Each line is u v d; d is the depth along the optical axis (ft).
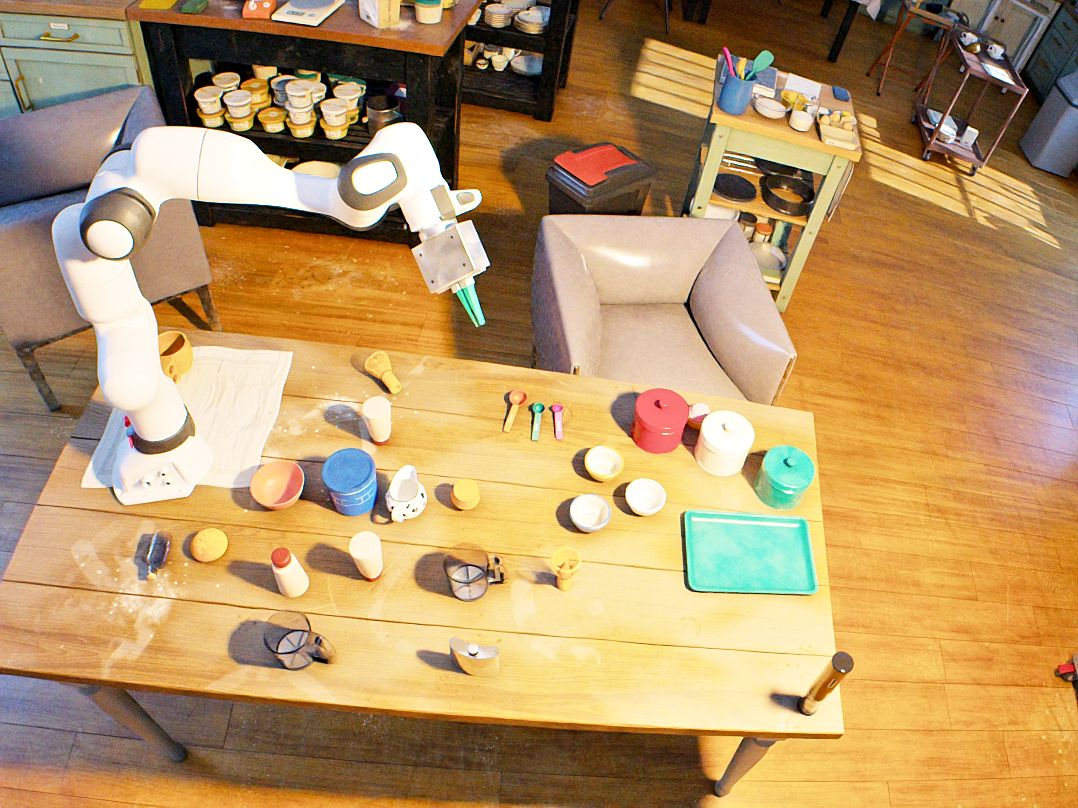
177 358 4.164
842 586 9.188
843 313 11.842
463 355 8.538
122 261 2.794
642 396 5.646
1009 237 15.538
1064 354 13.918
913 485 10.522
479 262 3.697
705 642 5.210
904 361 11.829
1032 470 11.751
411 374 5.218
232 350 4.606
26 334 5.012
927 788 8.290
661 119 12.845
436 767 6.264
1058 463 12.118
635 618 5.076
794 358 7.438
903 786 8.185
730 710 5.037
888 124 16.295
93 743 4.824
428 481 4.879
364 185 3.163
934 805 8.217
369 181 3.172
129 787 4.841
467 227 3.617
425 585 4.529
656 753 7.254
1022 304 14.240
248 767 5.447
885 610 9.270
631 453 5.725
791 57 16.443
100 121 5.329
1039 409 12.657
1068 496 11.801
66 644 3.241
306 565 4.211
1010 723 9.185
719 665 5.168
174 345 4.281
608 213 9.449
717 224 8.018
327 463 4.285
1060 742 9.347
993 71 14.595
